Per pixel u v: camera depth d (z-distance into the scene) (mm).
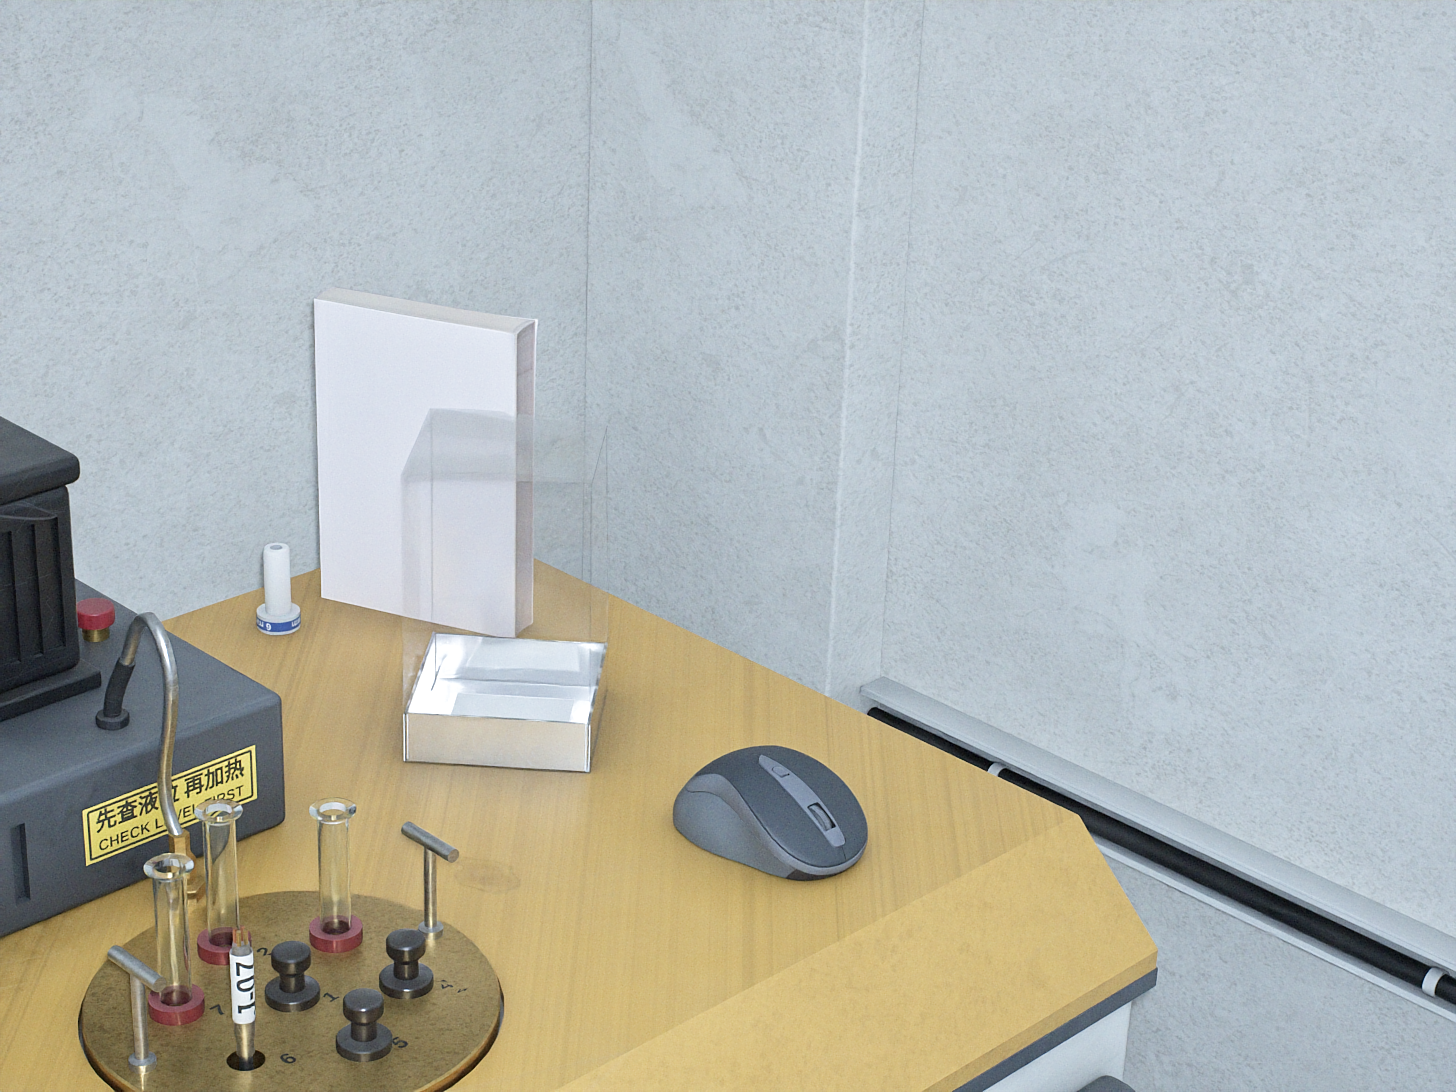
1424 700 1670
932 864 1402
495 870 1381
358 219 1857
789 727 1531
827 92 1807
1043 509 1848
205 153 1750
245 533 1872
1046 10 1734
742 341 1927
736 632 2014
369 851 1393
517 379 1556
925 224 1854
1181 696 1806
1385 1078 1770
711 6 1861
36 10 1630
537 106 1940
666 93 1915
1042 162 1769
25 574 1334
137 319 1753
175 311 1772
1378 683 1691
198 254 1771
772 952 1322
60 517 1339
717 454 1977
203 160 1751
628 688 1567
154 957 1287
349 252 1860
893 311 1879
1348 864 1745
